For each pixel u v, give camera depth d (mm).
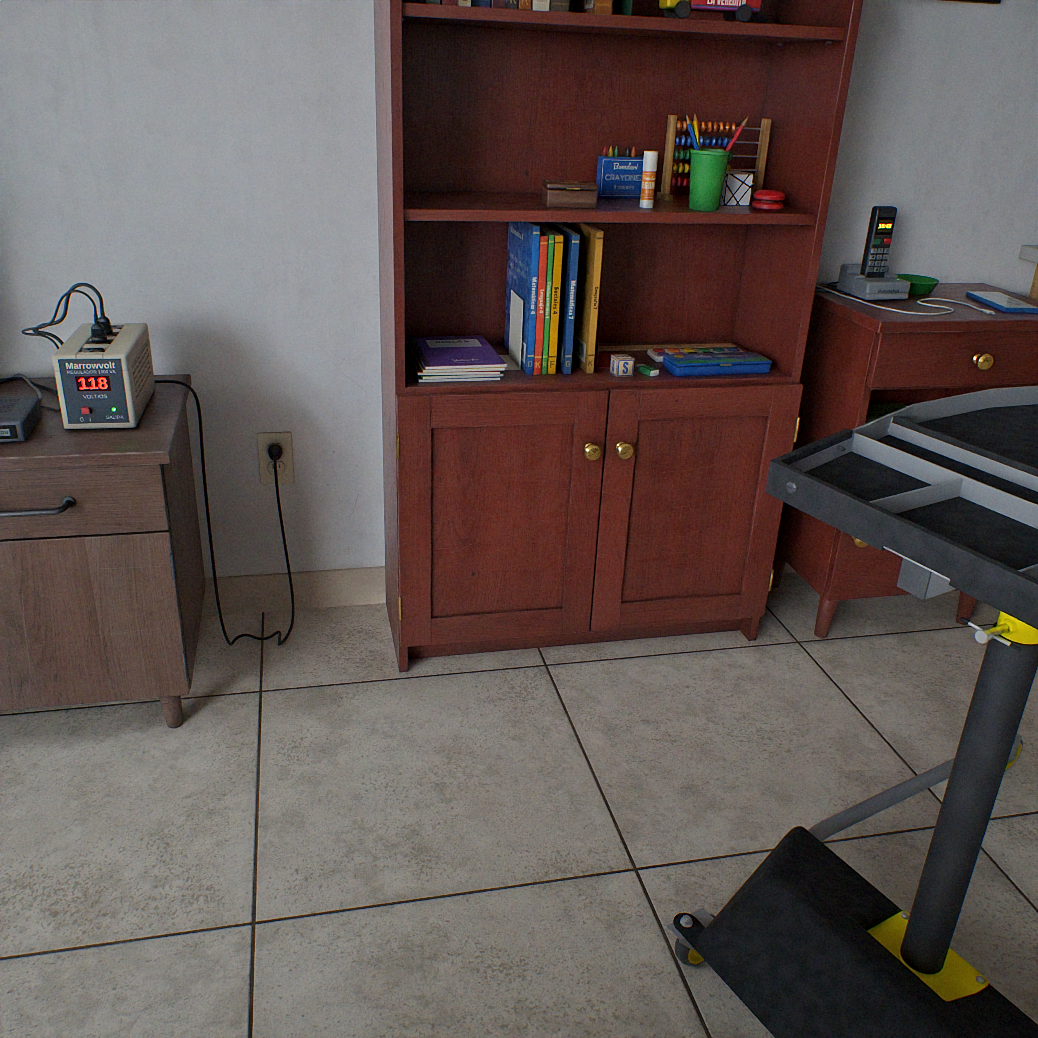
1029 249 2151
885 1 1889
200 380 1907
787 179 1832
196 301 1843
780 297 1884
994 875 1508
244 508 2038
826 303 1942
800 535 2128
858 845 1555
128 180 1731
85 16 1614
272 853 1489
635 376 1821
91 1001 1244
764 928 1233
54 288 1779
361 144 1790
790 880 1284
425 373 1729
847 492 935
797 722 1848
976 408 1284
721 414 1838
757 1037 1236
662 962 1334
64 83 1647
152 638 1622
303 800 1599
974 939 1392
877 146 2008
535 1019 1246
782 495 1000
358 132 1780
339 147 1784
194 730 1753
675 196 1918
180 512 1694
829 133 1682
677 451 1860
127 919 1364
